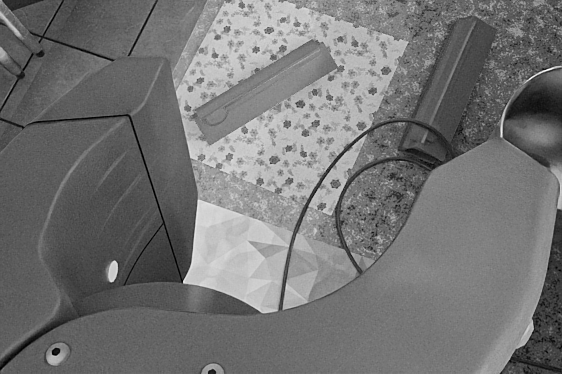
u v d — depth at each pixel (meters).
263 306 0.467
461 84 0.491
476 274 0.090
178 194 0.157
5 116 1.711
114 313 0.084
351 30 0.538
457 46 0.496
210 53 0.546
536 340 0.439
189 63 0.546
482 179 0.108
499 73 0.510
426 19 0.534
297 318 0.083
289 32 0.544
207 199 0.501
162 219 0.148
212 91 0.533
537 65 0.509
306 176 0.498
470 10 0.533
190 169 0.175
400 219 0.478
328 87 0.522
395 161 0.495
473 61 0.497
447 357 0.079
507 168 0.112
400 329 0.082
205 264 0.483
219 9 0.561
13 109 1.716
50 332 0.083
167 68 0.143
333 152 0.502
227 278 0.477
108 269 0.127
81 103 0.123
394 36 0.532
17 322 0.084
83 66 1.738
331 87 0.522
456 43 0.497
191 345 0.081
